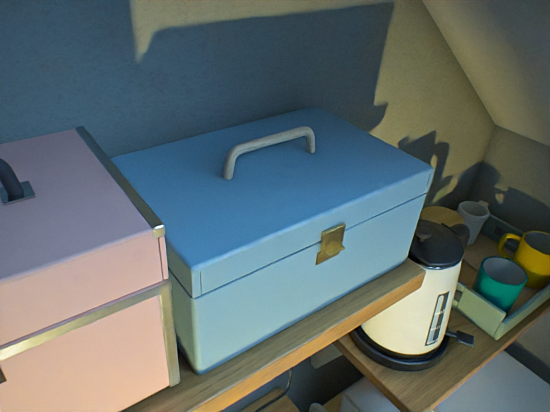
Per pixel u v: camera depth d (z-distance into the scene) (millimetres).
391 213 485
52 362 314
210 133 534
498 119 989
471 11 624
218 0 489
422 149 899
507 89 804
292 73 602
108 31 438
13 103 421
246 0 509
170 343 377
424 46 739
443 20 700
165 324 361
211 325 395
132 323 340
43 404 329
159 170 460
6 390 303
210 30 501
